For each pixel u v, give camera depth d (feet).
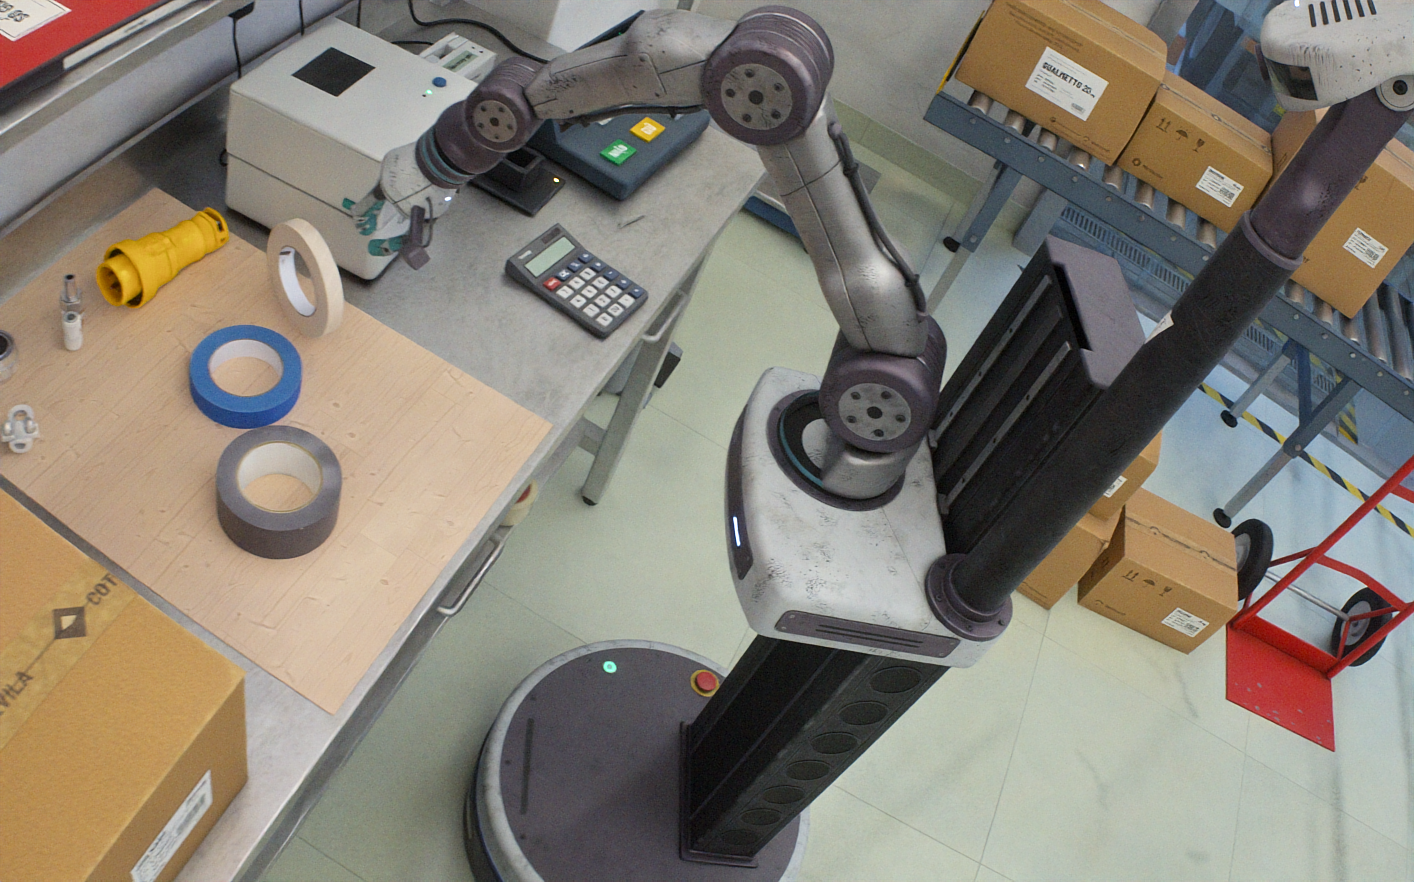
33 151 3.510
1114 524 7.739
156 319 3.772
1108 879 6.874
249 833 2.832
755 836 5.145
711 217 5.126
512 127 3.003
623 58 2.796
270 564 3.355
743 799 4.811
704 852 5.296
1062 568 7.886
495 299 4.371
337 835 5.584
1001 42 8.106
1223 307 2.374
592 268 4.592
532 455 3.960
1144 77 7.801
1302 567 8.039
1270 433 10.751
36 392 3.419
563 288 4.453
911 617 3.281
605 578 7.158
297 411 3.738
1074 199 8.319
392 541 3.554
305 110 3.815
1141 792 7.408
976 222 8.811
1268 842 7.462
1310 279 8.174
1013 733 7.396
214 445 3.544
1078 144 8.361
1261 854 7.373
